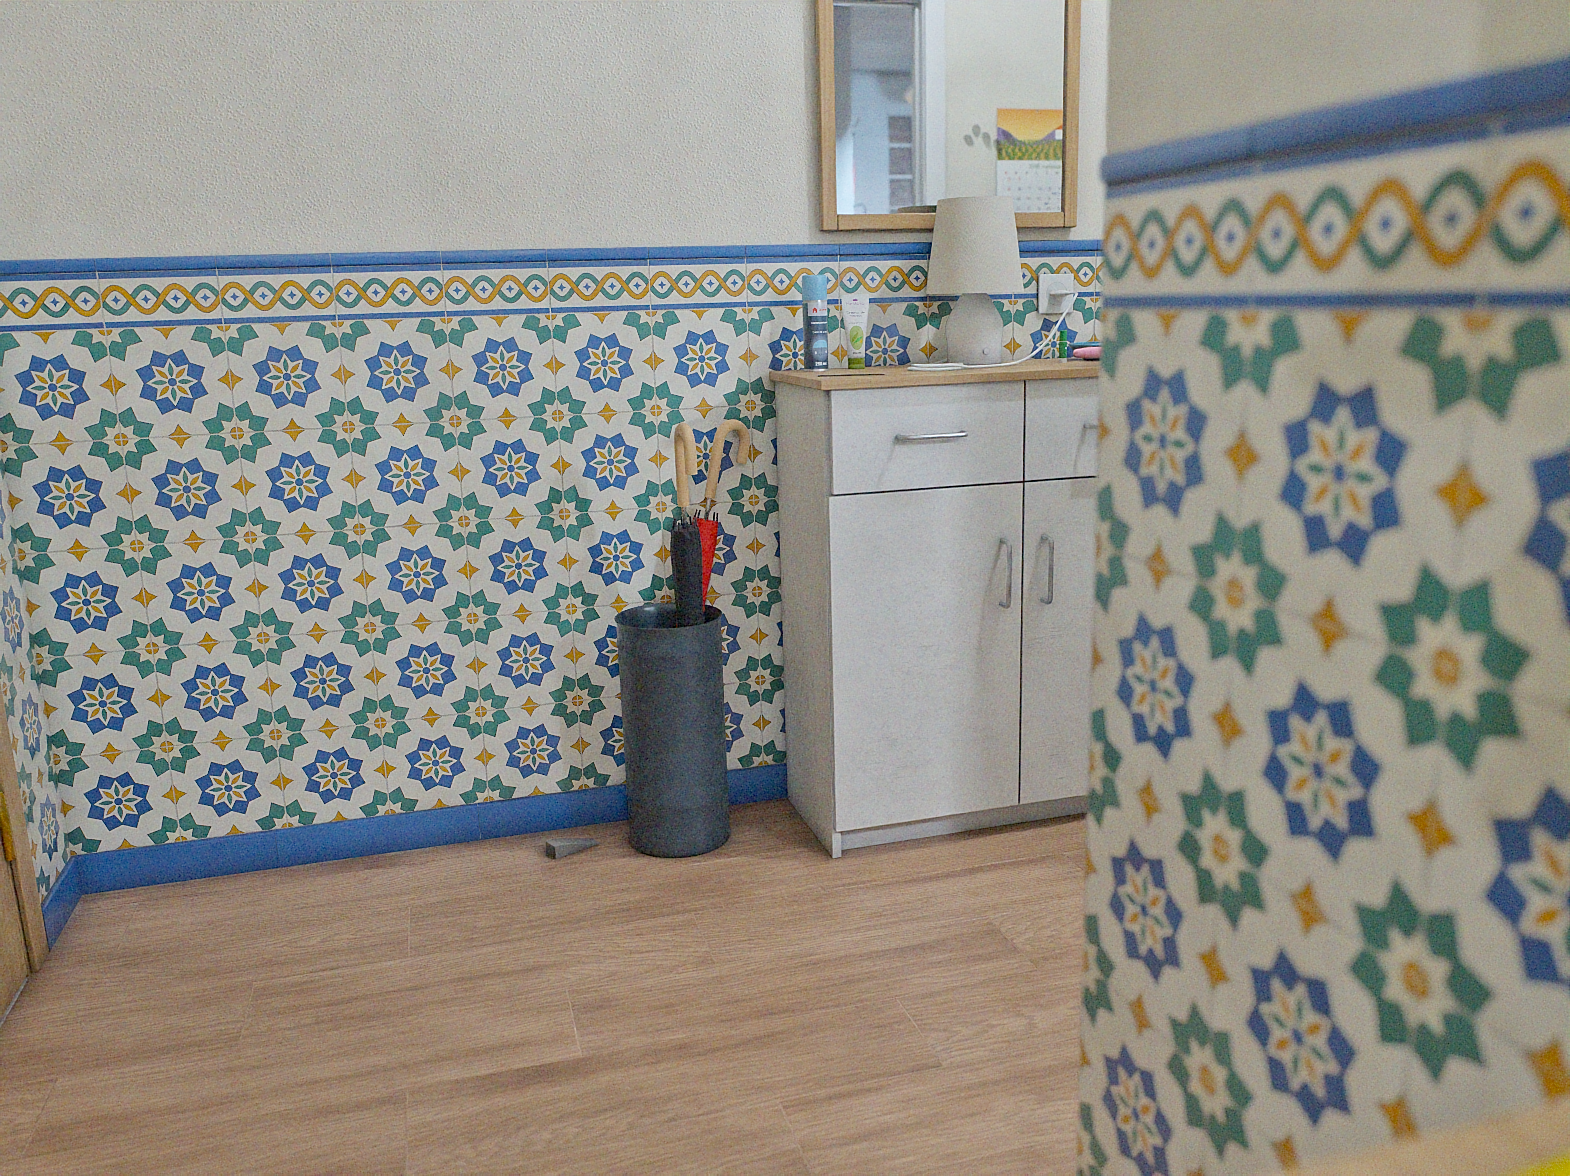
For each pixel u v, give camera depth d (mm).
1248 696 900
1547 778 656
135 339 2269
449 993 2052
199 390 2317
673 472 2601
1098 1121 1181
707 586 2576
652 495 2598
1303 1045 873
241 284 2299
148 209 2232
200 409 2324
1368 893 796
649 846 2540
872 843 2561
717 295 2549
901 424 2335
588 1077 1819
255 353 2330
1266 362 847
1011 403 2388
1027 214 2673
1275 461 847
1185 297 929
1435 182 692
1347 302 767
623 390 2536
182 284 2272
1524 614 661
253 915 2337
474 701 2585
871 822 2494
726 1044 1890
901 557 2392
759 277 2565
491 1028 1949
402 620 2509
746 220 2534
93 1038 1948
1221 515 911
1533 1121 525
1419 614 733
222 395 2330
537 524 2544
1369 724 782
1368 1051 809
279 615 2441
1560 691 643
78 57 2153
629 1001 2015
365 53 2277
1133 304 998
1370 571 769
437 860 2551
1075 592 2514
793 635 2643
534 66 2362
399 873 2496
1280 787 873
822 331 2517
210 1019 1994
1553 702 650
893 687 2445
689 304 2537
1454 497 700
